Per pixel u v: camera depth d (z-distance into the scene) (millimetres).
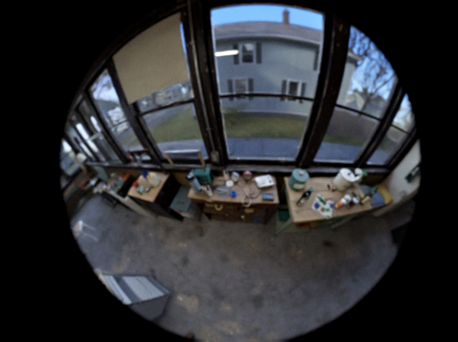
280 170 1128
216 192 1045
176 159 1175
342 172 876
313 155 991
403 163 652
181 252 1182
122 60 389
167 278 859
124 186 2136
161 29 309
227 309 642
